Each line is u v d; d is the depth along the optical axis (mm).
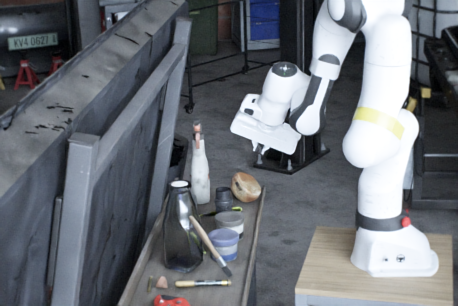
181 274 2199
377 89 1999
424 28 6569
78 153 1328
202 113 6646
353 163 2028
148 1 2320
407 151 2105
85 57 1708
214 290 2111
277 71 2293
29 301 1326
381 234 2119
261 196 2661
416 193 4456
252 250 2297
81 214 1362
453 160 5440
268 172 5352
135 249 2497
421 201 4468
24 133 1290
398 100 2007
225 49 8841
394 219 2112
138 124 2102
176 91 2364
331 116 6447
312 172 5324
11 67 7950
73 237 1378
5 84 7755
